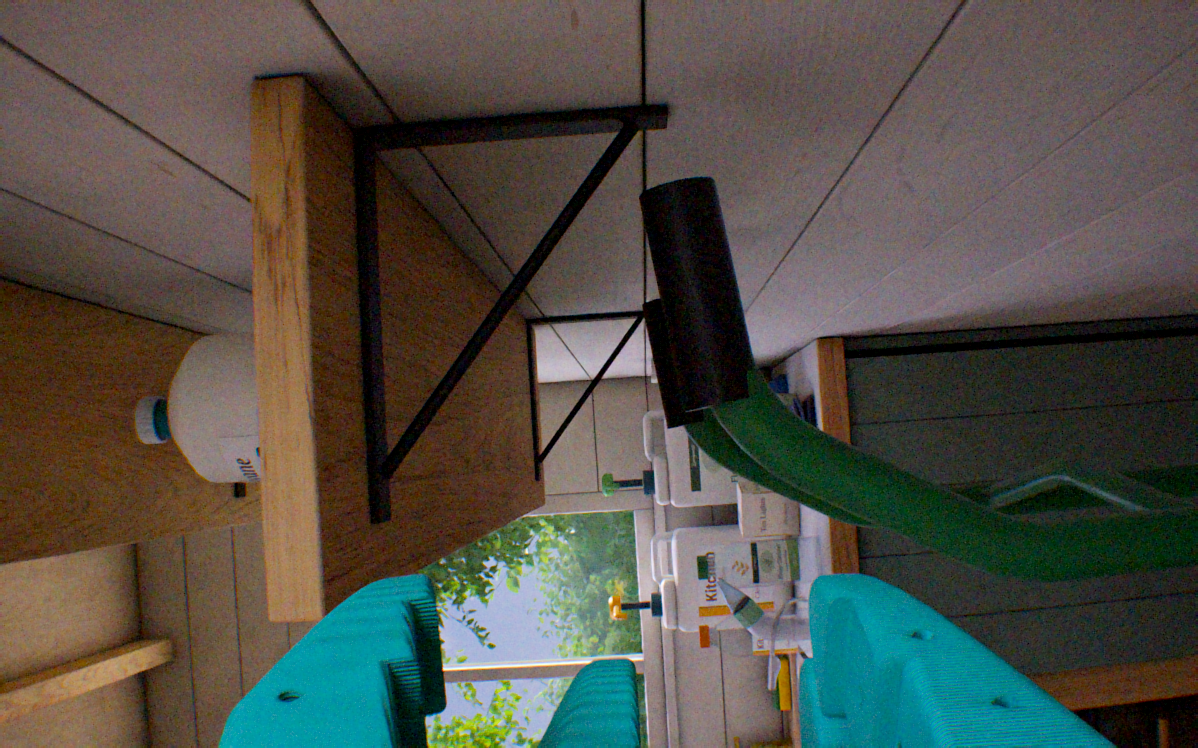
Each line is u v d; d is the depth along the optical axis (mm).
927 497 449
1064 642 1655
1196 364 1680
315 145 436
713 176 640
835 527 1661
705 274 453
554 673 2279
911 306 1354
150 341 1034
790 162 617
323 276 438
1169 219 851
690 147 575
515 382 1094
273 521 411
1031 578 449
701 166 615
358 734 73
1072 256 1021
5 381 773
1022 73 477
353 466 465
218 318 1072
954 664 79
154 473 1023
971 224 833
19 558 773
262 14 366
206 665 2295
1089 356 1686
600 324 1338
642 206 469
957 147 602
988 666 78
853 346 1716
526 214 709
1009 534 446
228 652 2296
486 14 383
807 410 1746
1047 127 568
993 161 637
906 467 1682
